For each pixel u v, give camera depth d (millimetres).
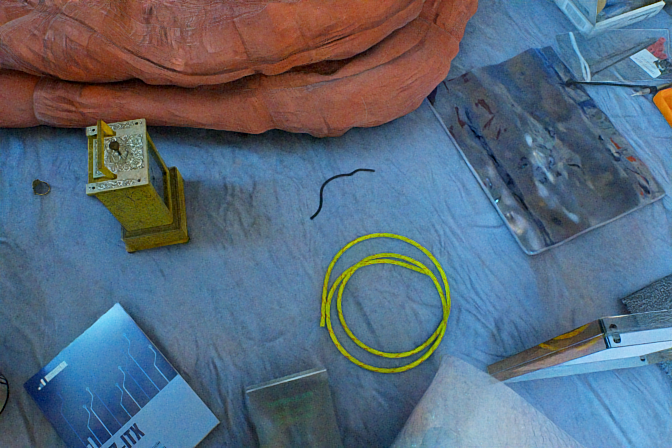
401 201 616
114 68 524
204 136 645
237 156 635
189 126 592
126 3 562
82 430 490
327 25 520
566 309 567
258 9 526
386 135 656
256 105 574
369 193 619
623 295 576
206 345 536
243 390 518
